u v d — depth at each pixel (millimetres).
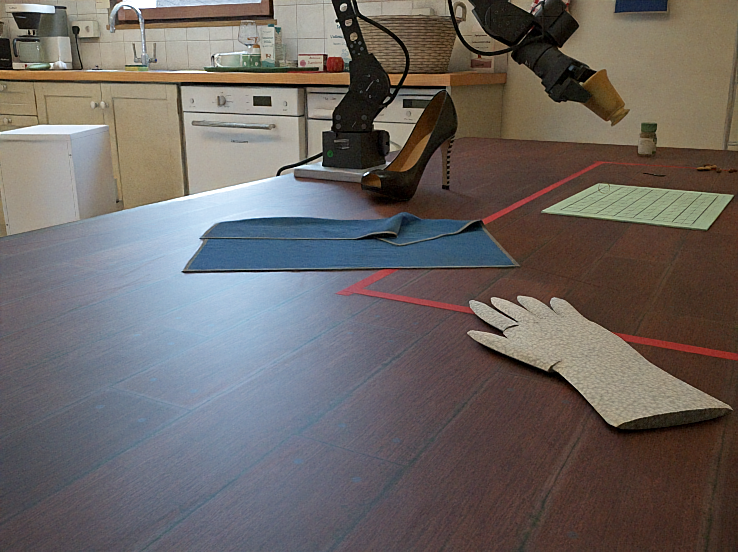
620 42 2684
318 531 320
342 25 1284
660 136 2699
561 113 2851
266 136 2843
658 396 431
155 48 3615
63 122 3370
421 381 473
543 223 950
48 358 508
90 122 3285
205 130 2982
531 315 568
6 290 662
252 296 646
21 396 450
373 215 998
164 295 649
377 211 1026
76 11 3945
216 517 330
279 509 336
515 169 1448
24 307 616
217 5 3527
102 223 944
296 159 2802
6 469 369
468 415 427
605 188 1209
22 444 393
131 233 888
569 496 347
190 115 3000
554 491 351
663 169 1453
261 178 2906
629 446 392
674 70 2622
